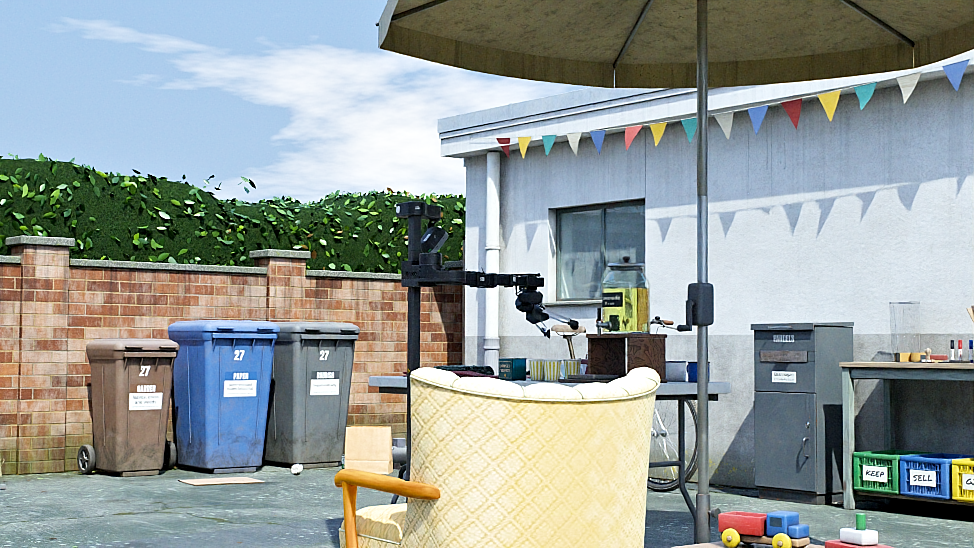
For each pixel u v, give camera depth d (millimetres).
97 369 9447
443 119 11009
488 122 10566
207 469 9565
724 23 5753
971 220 7642
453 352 11840
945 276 7753
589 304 9978
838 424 7981
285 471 9795
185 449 9792
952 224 7731
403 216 5301
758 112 8549
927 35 5626
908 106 7979
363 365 11266
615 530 3710
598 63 6170
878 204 8111
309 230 11567
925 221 7864
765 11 5631
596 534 3670
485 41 5727
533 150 10519
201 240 10945
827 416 7922
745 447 8814
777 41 5841
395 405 11447
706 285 4891
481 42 5729
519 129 10328
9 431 9464
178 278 10280
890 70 5804
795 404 7962
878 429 8054
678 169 9352
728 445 8923
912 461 7351
